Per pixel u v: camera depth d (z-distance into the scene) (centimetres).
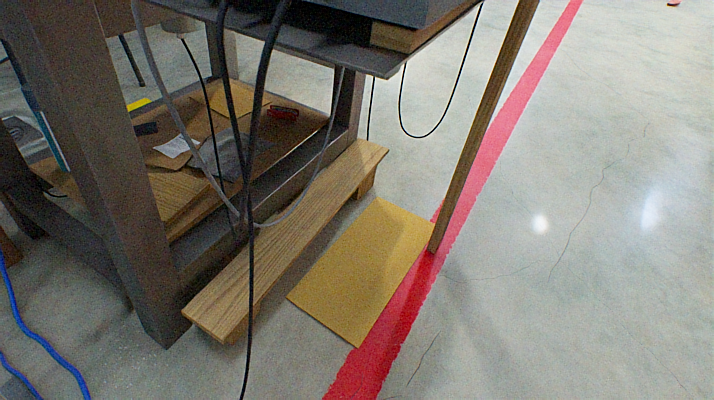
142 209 66.4
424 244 119.5
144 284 74.5
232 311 84.7
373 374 88.7
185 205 93.3
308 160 115.6
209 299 86.6
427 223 126.6
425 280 109.5
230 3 42.0
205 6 40.7
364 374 88.6
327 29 37.3
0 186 100.4
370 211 129.5
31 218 100.8
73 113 50.0
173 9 39.8
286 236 102.2
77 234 91.6
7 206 108.0
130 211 64.3
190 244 88.4
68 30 45.7
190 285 87.8
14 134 152.7
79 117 50.9
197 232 91.3
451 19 40.7
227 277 91.3
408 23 30.4
